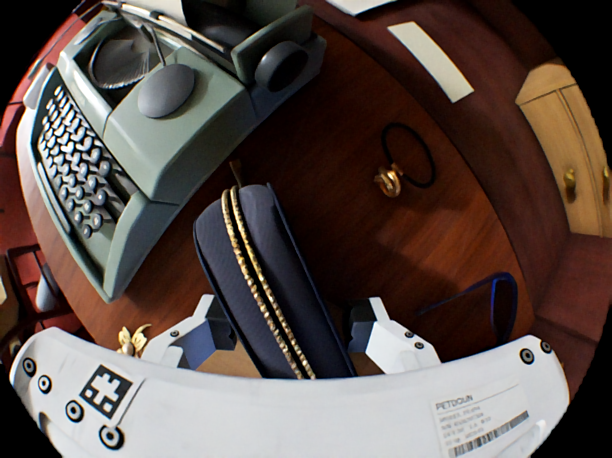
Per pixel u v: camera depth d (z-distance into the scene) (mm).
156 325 210
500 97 209
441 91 206
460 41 202
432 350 70
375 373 218
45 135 172
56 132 169
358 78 203
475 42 202
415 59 203
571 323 144
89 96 119
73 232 185
